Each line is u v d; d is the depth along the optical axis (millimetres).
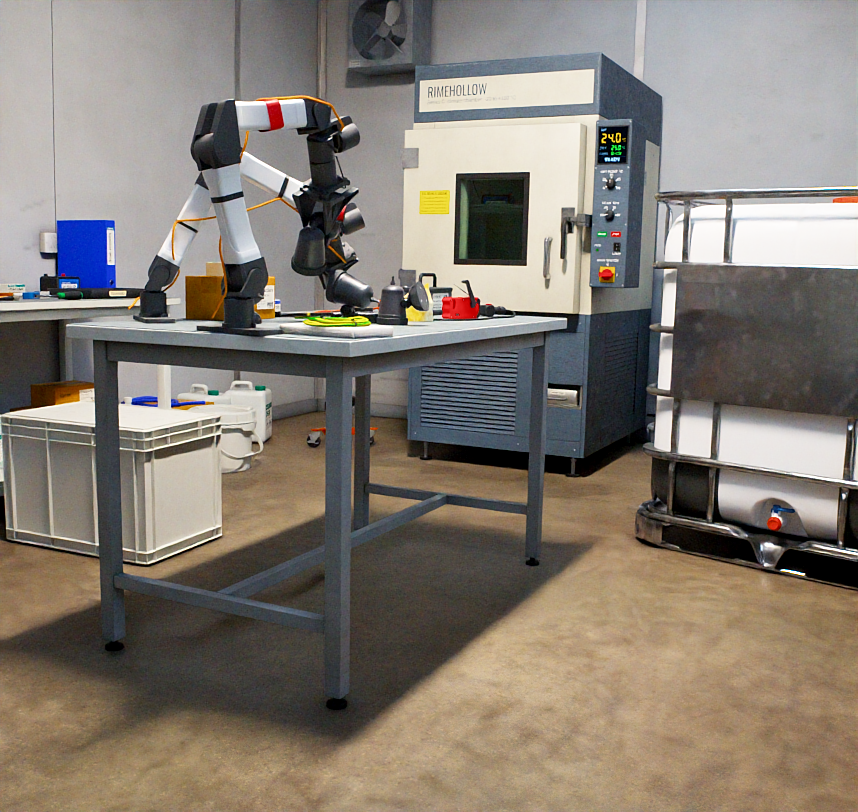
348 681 2067
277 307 2739
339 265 2492
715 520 3274
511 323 2630
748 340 3030
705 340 3124
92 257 4171
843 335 2837
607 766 1835
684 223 3147
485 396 4557
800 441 2988
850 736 1967
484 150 4304
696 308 3133
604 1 5212
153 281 2317
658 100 5032
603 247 4168
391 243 5960
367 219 6013
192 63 4985
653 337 5322
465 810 1673
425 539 3373
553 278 4237
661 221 5225
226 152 1916
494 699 2119
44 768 1768
